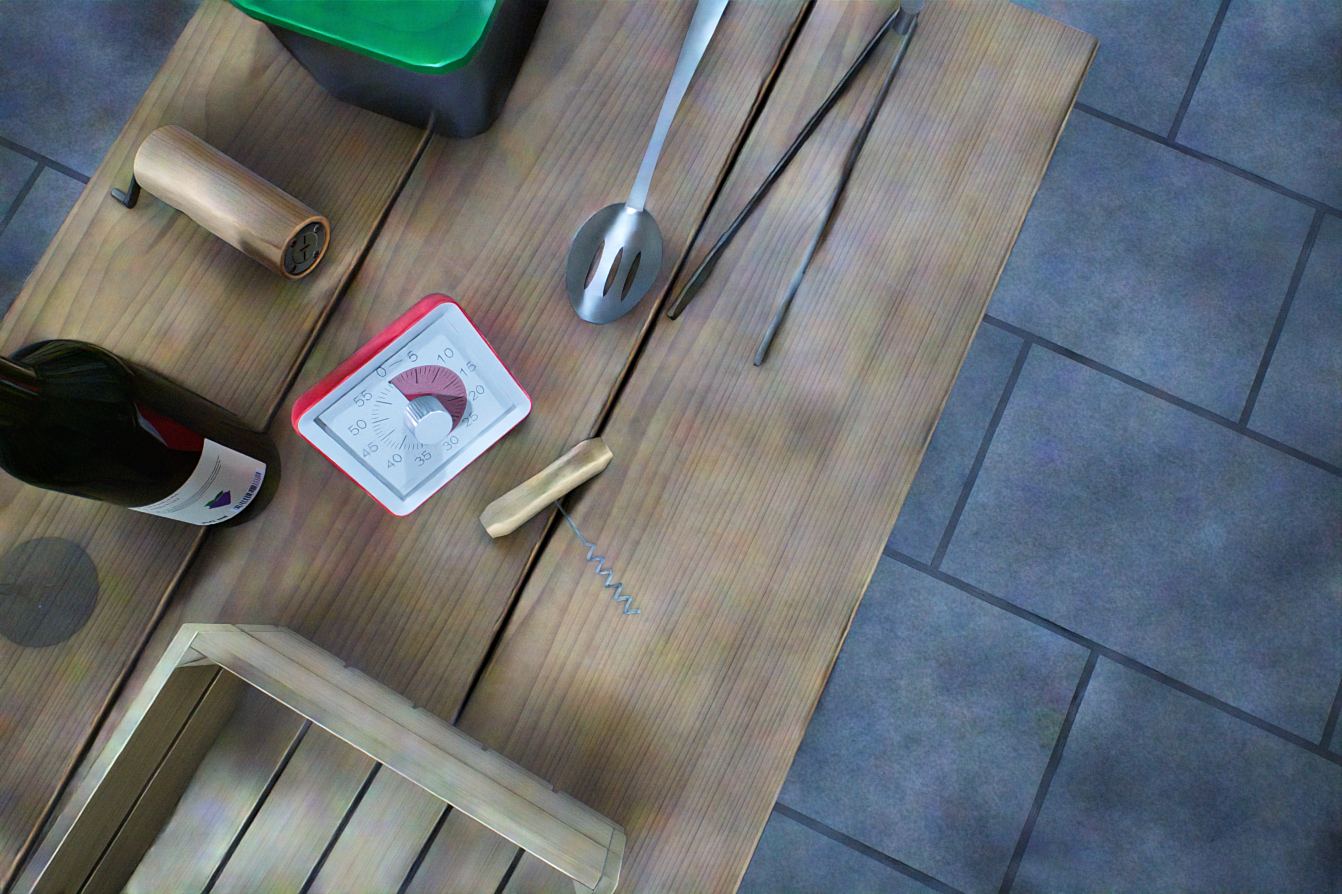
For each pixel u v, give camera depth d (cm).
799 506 63.2
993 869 132.2
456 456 63.1
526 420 64.3
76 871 50.2
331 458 56.7
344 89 68.9
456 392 60.4
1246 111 153.5
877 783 134.3
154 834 57.4
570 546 62.8
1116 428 143.8
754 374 64.9
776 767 60.1
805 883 131.9
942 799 133.9
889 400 64.6
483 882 57.8
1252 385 145.1
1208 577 139.7
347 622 61.9
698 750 60.3
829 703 136.4
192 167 62.4
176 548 62.8
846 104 68.7
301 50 69.5
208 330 65.5
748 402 64.6
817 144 68.1
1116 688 136.7
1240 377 145.3
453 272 66.3
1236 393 144.8
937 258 66.5
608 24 69.9
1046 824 133.3
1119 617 138.6
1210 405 144.5
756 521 63.1
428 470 62.8
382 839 58.2
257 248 62.3
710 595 62.2
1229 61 155.2
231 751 59.2
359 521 63.1
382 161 67.9
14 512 63.2
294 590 62.2
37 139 152.8
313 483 63.6
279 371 65.0
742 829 59.5
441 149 68.0
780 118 68.5
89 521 63.1
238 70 69.2
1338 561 140.1
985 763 134.8
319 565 62.5
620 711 60.8
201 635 48.9
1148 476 142.5
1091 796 134.0
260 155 68.0
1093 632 138.2
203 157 62.9
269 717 59.6
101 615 62.0
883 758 135.0
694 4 70.2
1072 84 68.9
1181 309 147.3
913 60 69.3
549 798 56.0
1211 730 135.6
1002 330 146.7
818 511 63.2
